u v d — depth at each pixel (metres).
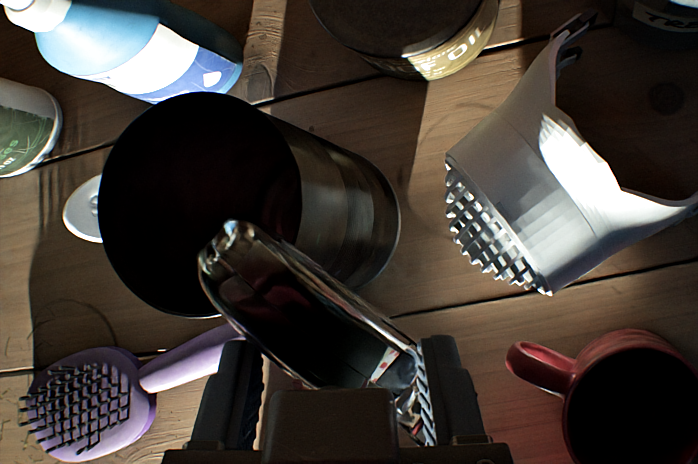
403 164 0.542
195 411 0.576
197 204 0.476
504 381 0.517
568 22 0.435
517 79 0.523
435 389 0.214
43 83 0.626
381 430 0.154
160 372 0.568
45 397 0.596
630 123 0.501
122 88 0.516
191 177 0.459
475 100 0.530
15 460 0.622
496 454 0.173
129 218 0.402
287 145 0.351
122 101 0.603
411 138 0.541
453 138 0.533
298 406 0.163
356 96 0.553
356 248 0.450
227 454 0.176
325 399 0.165
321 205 0.377
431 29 0.460
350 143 0.552
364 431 0.154
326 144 0.442
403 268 0.539
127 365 0.577
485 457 0.172
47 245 0.618
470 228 0.440
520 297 0.517
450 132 0.534
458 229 0.452
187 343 0.566
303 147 0.378
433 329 0.532
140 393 0.572
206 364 0.558
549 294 0.461
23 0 0.384
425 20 0.462
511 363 0.448
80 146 0.612
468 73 0.532
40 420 0.597
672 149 0.493
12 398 0.624
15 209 0.628
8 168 0.597
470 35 0.483
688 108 0.491
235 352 0.235
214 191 0.493
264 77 0.572
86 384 0.574
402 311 0.538
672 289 0.490
